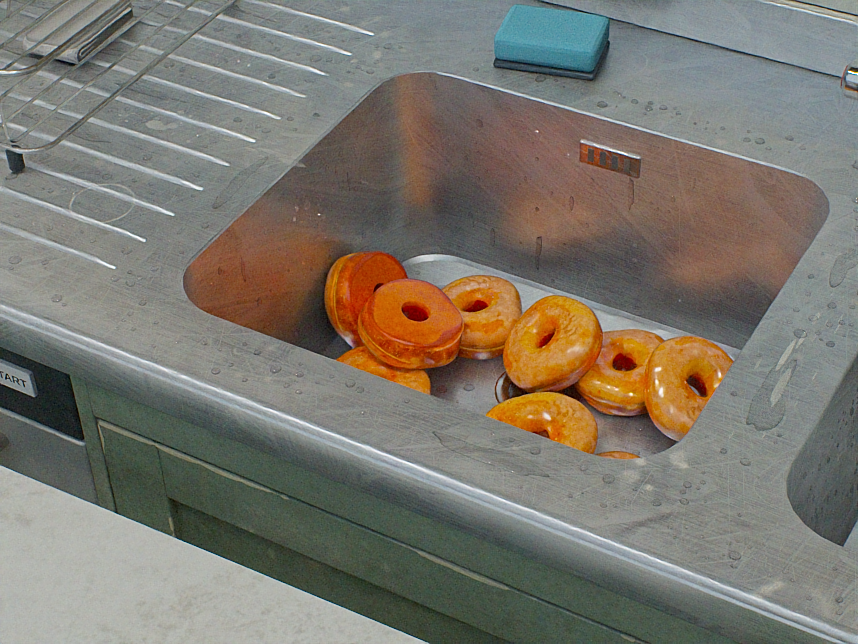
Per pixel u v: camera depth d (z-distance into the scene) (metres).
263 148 1.522
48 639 1.199
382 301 1.565
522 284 1.697
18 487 1.311
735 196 1.515
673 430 1.494
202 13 1.700
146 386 1.316
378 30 1.665
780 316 1.328
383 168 1.645
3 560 1.255
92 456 1.477
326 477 1.320
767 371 1.282
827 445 1.288
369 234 1.656
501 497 1.188
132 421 1.412
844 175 1.463
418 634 1.398
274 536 1.406
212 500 1.421
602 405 1.549
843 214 1.422
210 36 1.661
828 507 1.349
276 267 1.524
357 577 1.394
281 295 1.544
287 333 1.570
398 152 1.651
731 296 1.578
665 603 1.154
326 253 1.594
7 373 1.457
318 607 1.212
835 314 1.328
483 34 1.653
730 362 1.529
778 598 1.118
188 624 1.205
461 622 1.357
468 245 1.709
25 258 1.415
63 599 1.226
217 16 1.692
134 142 1.536
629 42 1.633
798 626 1.102
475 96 1.602
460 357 1.621
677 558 1.147
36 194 1.482
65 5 1.679
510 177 1.634
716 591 1.124
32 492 1.306
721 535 1.161
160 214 1.454
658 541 1.159
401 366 1.550
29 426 1.501
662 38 1.637
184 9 1.652
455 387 1.590
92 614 1.214
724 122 1.528
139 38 1.669
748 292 1.565
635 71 1.595
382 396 1.276
